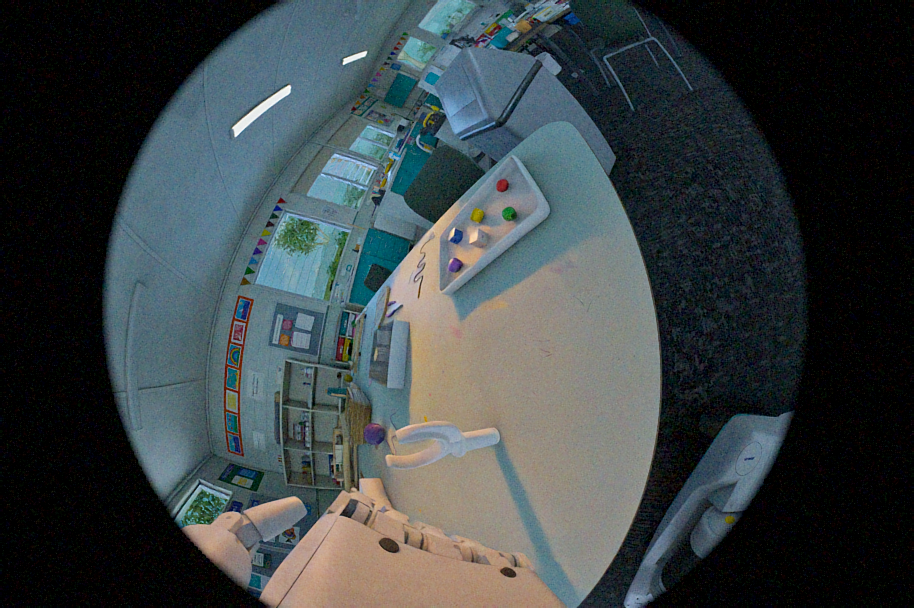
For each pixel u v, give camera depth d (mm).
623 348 115
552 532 96
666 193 458
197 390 1066
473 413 233
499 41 525
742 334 193
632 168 583
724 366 238
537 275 200
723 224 253
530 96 422
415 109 4440
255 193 1906
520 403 181
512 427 180
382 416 549
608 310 131
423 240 545
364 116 3630
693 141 268
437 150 438
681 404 344
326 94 2143
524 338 198
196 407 963
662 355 453
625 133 580
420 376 378
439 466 261
